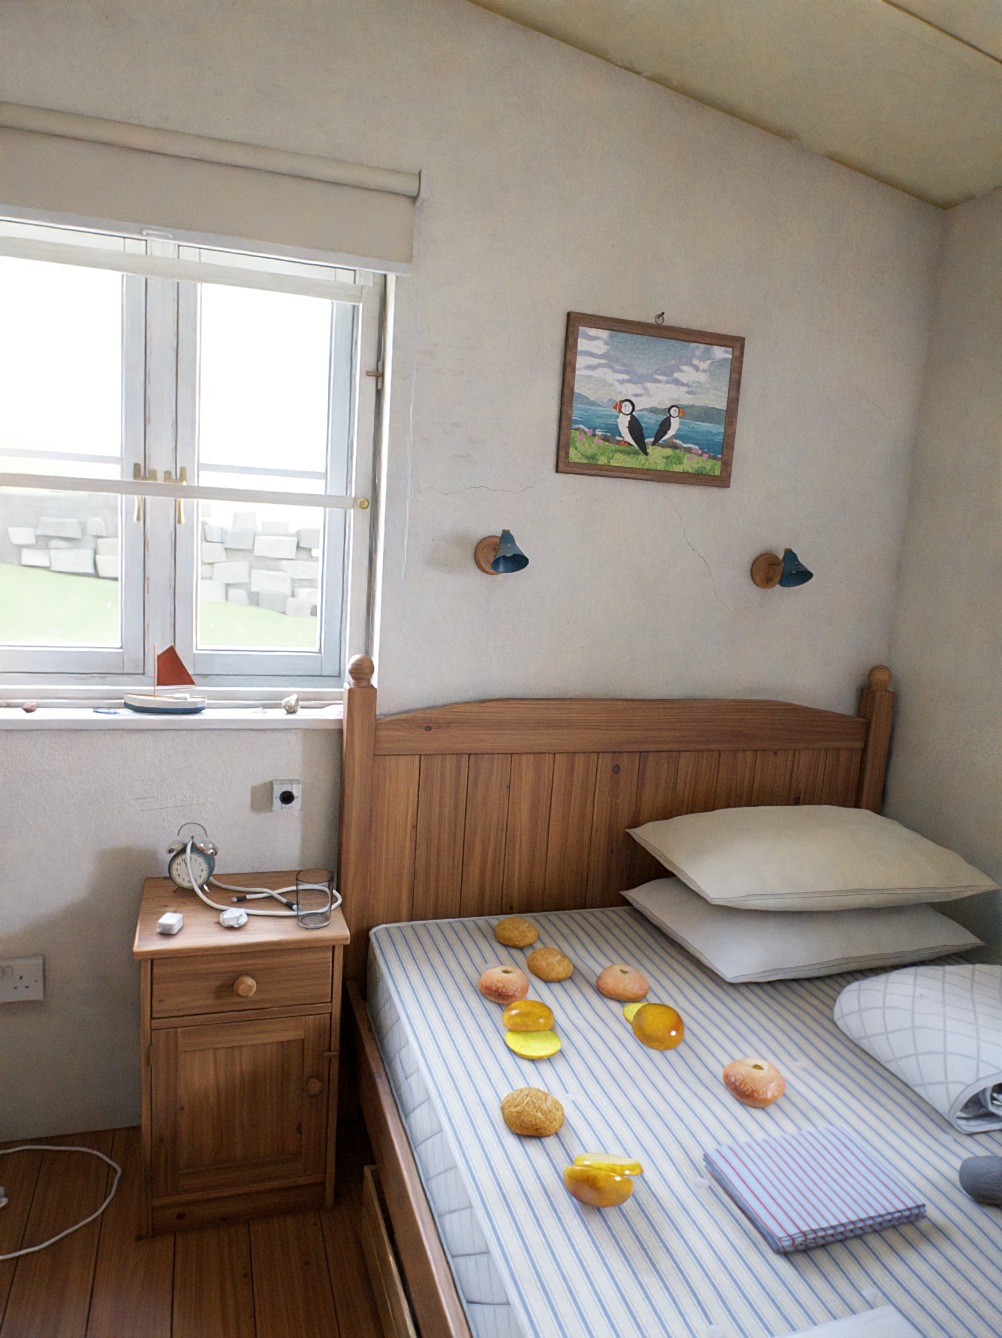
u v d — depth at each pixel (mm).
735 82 1999
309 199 1873
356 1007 2010
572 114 2026
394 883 2149
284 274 1987
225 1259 1761
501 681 2209
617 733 2249
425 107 1931
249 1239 1822
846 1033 1725
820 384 2330
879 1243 1229
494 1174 1318
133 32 1748
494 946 2043
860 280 2313
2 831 1928
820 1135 1408
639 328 2140
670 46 1922
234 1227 1842
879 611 2506
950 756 2320
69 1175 1952
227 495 2031
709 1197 1304
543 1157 1358
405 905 2167
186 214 1810
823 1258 1199
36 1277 1686
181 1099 1777
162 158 1780
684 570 2305
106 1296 1657
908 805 2457
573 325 2088
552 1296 1113
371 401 2089
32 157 1714
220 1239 1809
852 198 2267
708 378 2224
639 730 2266
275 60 1830
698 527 2296
